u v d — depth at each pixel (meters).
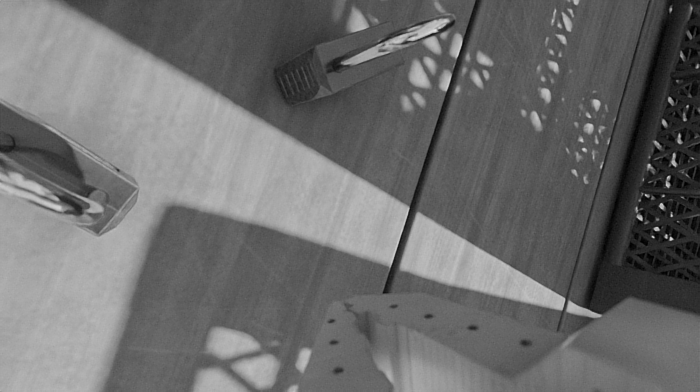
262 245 0.185
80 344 0.150
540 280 0.316
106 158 0.148
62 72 0.138
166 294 0.165
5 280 0.136
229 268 0.178
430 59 0.228
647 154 0.349
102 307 0.153
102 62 0.144
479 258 0.272
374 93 0.210
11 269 0.136
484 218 0.270
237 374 0.185
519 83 0.275
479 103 0.255
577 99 0.316
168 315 0.166
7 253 0.135
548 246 0.317
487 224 0.273
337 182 0.204
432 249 0.246
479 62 0.251
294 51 0.183
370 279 0.222
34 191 0.068
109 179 0.111
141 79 0.151
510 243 0.289
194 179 0.166
